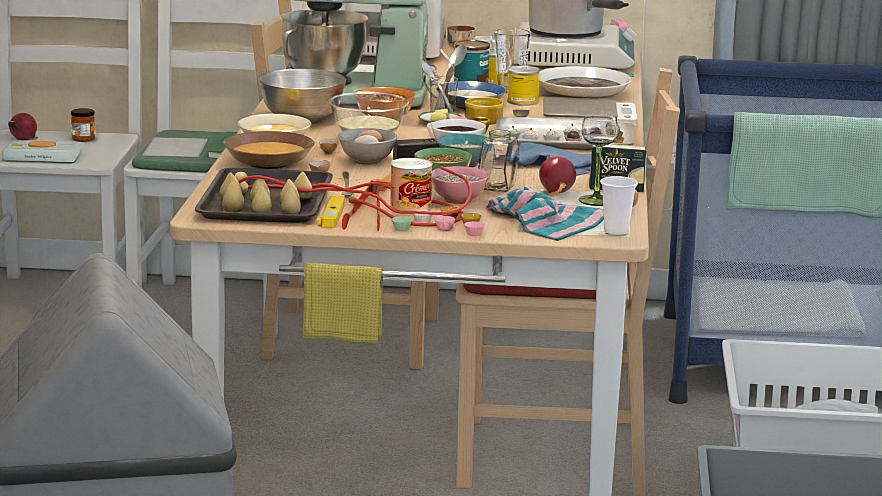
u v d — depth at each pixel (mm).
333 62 4605
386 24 4589
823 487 3950
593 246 3626
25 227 5744
